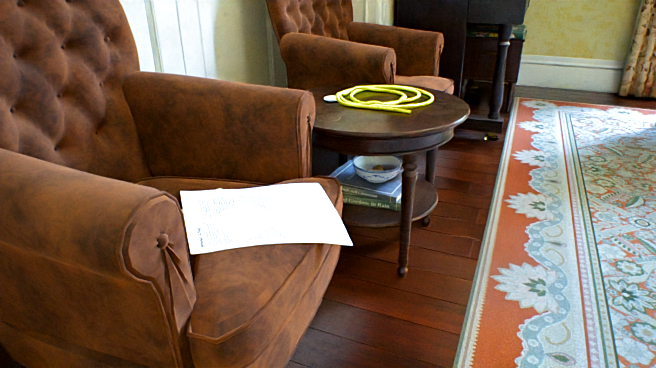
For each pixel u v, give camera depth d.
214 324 0.610
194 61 1.586
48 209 0.518
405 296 1.241
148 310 0.583
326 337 1.104
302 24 1.865
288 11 1.795
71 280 0.611
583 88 3.399
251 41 1.913
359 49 1.585
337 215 0.896
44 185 0.544
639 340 1.057
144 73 1.067
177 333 0.604
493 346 1.058
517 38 2.645
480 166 2.067
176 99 1.019
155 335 0.607
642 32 2.977
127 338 0.633
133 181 1.068
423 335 1.104
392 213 1.304
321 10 1.987
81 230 0.500
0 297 0.703
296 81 1.817
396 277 1.320
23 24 0.848
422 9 2.255
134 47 1.089
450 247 1.459
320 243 0.827
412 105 1.257
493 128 2.348
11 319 0.722
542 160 2.109
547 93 3.317
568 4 3.239
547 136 2.420
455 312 1.177
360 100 1.348
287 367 1.019
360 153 1.135
